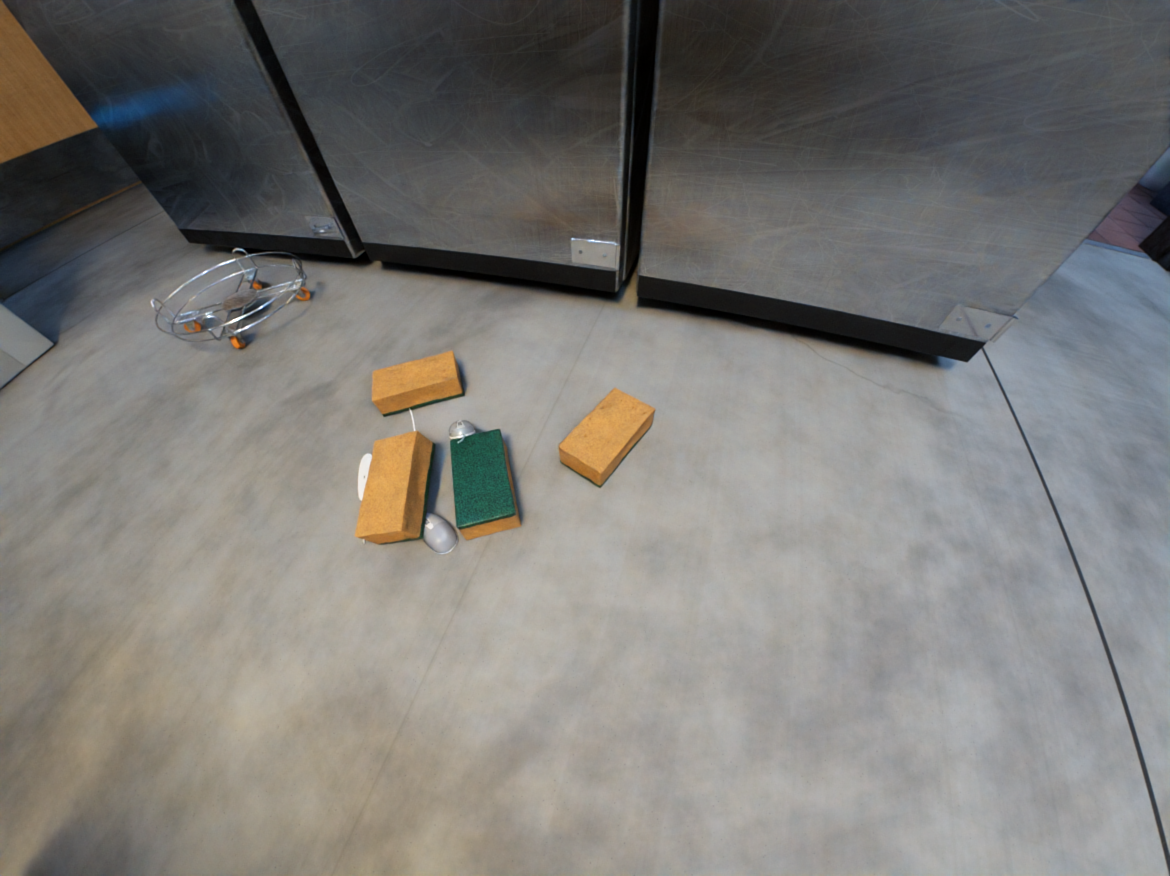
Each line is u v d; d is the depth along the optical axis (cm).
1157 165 133.6
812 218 54.4
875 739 36.0
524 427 62.2
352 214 80.3
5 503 56.2
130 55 62.4
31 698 39.0
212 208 90.9
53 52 65.1
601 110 52.0
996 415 60.9
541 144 58.2
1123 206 122.9
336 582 47.8
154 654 42.4
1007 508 50.5
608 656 42.1
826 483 54.2
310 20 51.6
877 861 30.3
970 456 56.1
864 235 53.6
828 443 58.5
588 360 71.3
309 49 55.1
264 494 56.1
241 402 68.3
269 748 37.0
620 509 53.0
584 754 36.7
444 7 46.7
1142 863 27.4
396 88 57.0
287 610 45.7
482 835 32.9
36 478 59.3
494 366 71.2
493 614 45.2
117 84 68.2
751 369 68.7
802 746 36.1
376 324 80.9
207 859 31.3
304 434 63.0
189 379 73.2
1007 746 34.4
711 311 79.5
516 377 69.2
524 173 62.8
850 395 64.4
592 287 77.3
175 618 45.0
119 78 67.0
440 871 31.3
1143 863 27.4
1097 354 70.3
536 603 45.9
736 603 45.0
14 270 117.6
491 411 64.5
